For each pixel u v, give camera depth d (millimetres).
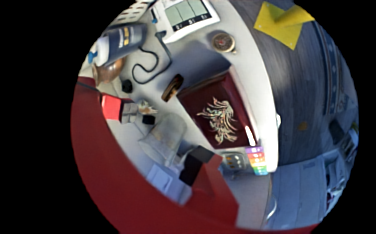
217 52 196
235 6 477
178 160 508
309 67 649
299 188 1219
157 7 74
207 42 183
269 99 234
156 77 274
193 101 206
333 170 1129
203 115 223
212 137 261
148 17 121
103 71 145
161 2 65
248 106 229
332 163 1303
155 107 363
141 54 221
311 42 422
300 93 906
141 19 120
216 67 221
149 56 225
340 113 661
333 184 837
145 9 87
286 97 1018
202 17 113
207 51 198
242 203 387
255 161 360
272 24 514
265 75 200
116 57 127
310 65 625
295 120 1153
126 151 336
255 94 239
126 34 99
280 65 813
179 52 210
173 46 200
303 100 938
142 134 436
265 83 212
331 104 714
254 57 181
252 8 446
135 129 403
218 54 198
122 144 324
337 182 715
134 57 229
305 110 1002
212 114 215
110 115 54
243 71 211
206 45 188
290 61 731
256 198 378
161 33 120
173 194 504
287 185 1449
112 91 282
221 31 157
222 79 164
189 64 229
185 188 581
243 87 230
